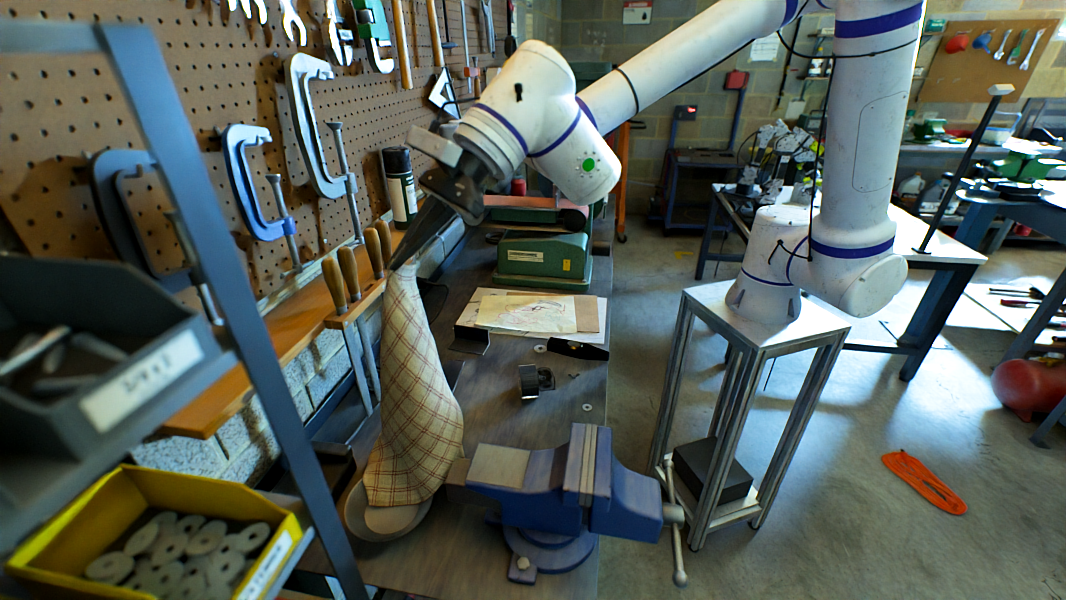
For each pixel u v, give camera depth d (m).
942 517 1.691
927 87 3.730
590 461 0.627
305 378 0.896
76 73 0.453
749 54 3.874
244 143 0.616
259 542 0.425
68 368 0.303
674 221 4.201
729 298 1.267
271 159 0.722
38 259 0.316
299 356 0.872
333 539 0.503
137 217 0.524
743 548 1.595
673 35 0.754
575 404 0.988
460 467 0.718
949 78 3.672
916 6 0.663
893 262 0.917
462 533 0.727
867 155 0.799
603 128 0.768
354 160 0.954
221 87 0.620
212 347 0.329
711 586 1.484
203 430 0.538
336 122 0.805
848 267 0.928
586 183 0.659
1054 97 3.625
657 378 2.417
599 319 1.291
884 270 0.921
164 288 0.517
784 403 2.238
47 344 0.299
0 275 0.332
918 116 3.867
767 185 2.295
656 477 1.792
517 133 0.574
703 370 2.473
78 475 0.248
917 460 1.901
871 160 0.802
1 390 0.228
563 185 0.674
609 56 4.087
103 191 0.453
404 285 0.625
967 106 3.766
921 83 3.746
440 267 1.540
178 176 0.286
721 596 1.457
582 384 1.046
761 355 1.119
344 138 0.912
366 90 0.976
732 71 3.962
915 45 0.700
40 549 0.385
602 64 2.339
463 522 0.744
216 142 0.620
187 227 0.295
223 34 0.616
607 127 0.772
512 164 0.595
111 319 0.336
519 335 1.225
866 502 1.750
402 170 1.037
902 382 2.367
